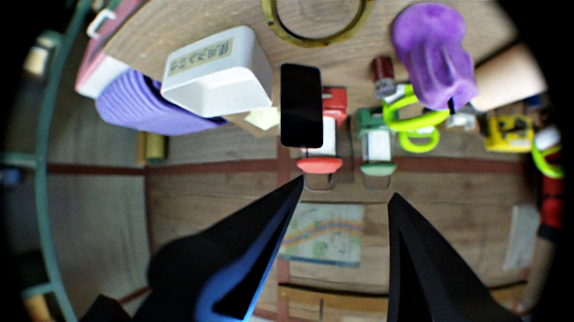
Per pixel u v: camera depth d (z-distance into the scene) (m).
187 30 0.152
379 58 0.194
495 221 0.396
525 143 0.219
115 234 0.778
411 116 0.390
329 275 0.620
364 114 0.376
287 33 0.165
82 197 0.604
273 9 0.132
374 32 0.154
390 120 0.283
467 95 0.104
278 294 0.667
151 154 0.772
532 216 0.314
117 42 0.136
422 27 0.108
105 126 0.706
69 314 0.262
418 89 0.137
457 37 0.095
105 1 0.382
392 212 0.073
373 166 0.373
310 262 0.637
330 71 0.248
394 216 0.070
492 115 0.267
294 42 0.184
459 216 0.456
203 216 0.814
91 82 0.298
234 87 0.272
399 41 0.136
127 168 0.865
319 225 0.623
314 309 0.640
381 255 0.556
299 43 0.185
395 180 0.537
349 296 0.572
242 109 0.269
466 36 0.110
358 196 0.581
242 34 0.153
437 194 0.486
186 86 0.236
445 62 0.101
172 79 0.178
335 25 0.153
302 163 0.319
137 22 0.119
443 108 0.136
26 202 0.326
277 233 0.074
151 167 0.959
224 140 0.760
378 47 0.178
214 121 0.572
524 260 0.319
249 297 0.062
